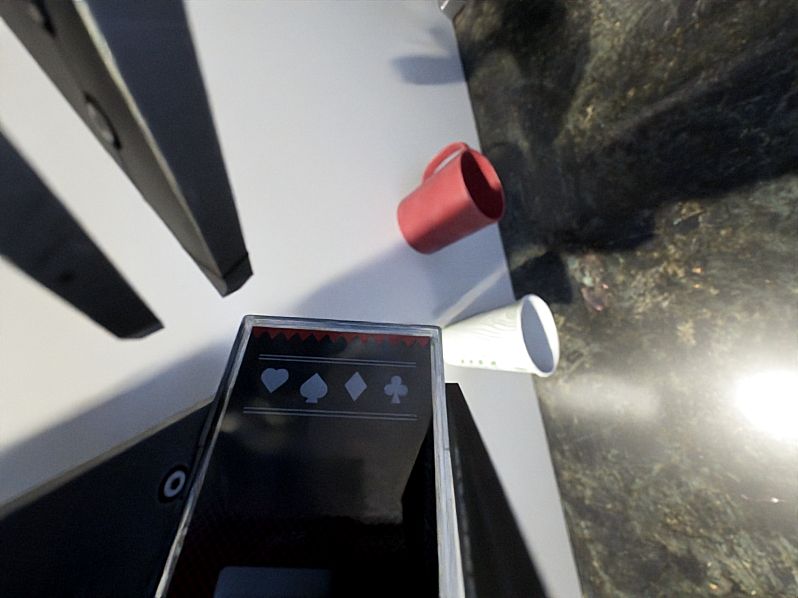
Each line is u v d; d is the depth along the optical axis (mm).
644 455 344
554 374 424
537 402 444
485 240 445
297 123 262
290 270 228
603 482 381
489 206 308
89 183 161
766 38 259
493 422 360
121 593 55
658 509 337
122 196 169
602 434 378
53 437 134
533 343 293
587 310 385
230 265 55
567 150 393
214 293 190
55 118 158
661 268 323
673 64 307
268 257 218
